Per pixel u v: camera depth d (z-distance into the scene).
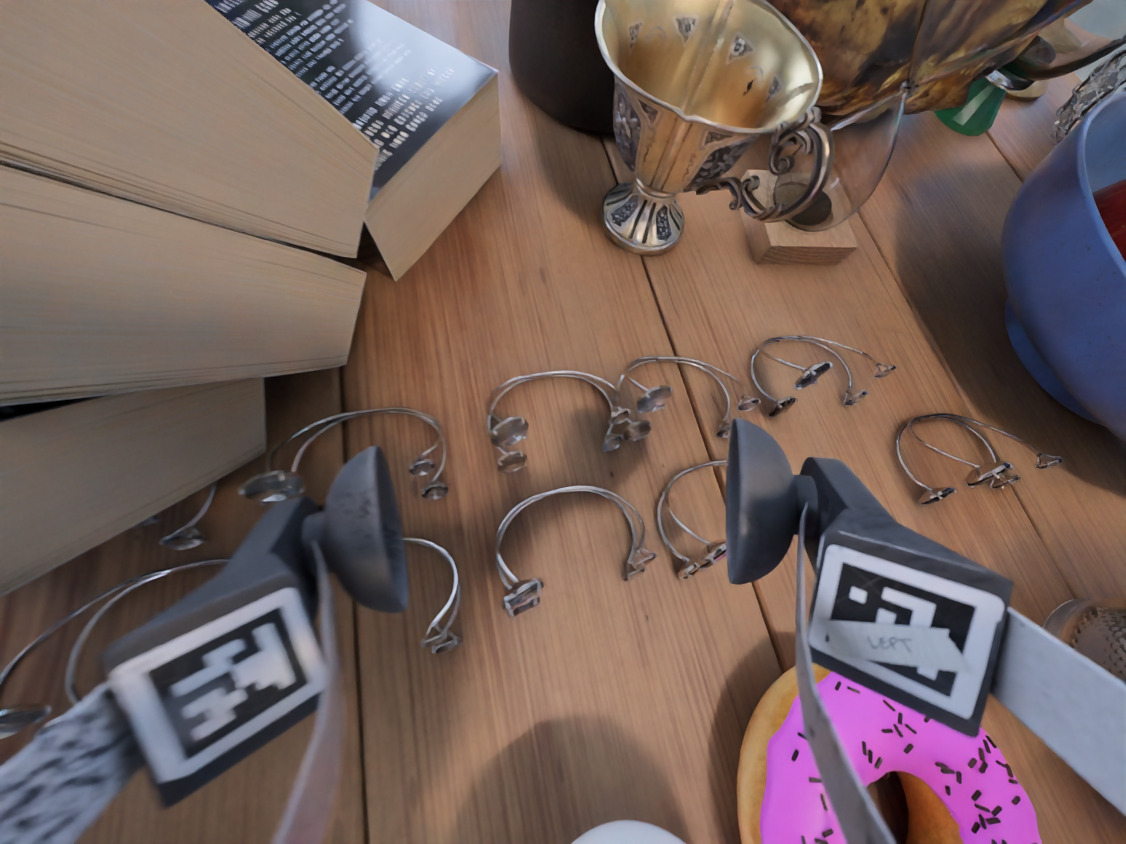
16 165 0.065
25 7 0.062
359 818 0.124
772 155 0.135
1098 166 0.232
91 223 0.075
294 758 0.126
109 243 0.078
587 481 0.169
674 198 0.221
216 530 0.143
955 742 0.124
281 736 0.127
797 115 0.136
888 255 0.243
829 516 0.070
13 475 0.084
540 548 0.157
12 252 0.067
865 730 0.121
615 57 0.143
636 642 0.151
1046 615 0.180
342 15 0.173
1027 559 0.188
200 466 0.128
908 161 0.277
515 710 0.138
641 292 0.206
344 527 0.070
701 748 0.143
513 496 0.162
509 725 0.137
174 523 0.142
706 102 0.182
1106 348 0.160
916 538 0.052
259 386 0.140
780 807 0.116
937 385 0.215
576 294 0.200
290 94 0.104
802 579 0.056
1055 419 0.219
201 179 0.093
